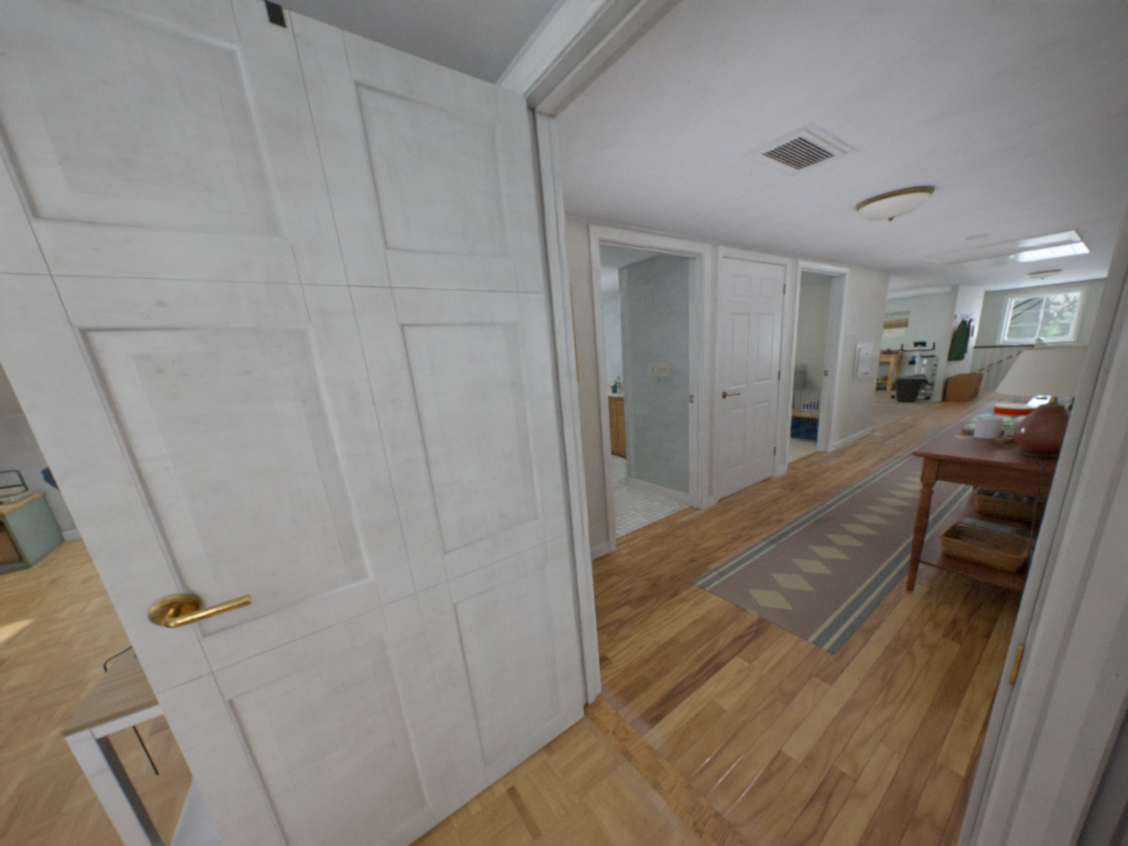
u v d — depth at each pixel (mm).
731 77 978
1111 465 345
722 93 1038
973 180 1788
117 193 545
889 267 4046
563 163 1357
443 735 1005
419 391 833
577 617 1278
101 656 1798
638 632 1708
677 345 2827
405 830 986
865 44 899
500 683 1087
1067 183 1915
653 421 3178
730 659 1527
